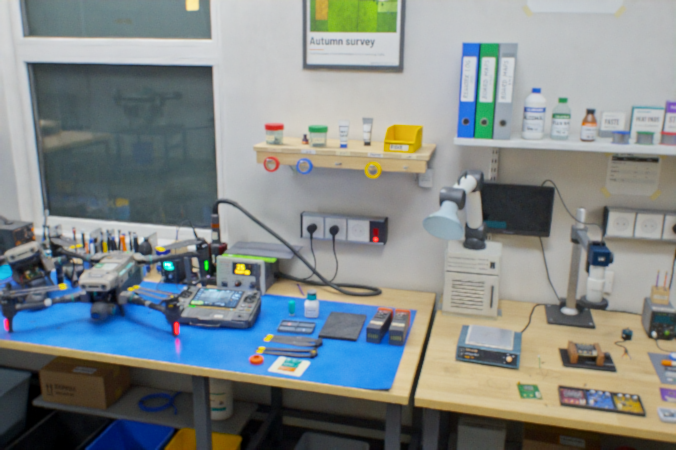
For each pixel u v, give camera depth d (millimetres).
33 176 2915
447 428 2572
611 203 2265
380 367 1918
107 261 2269
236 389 2854
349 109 2406
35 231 2930
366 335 2069
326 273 2602
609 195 2258
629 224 2221
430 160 2381
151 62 2632
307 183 2522
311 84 2416
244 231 2643
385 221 2432
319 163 2228
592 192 2271
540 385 1831
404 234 2479
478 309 2252
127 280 2263
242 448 2779
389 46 2300
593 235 2308
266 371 1887
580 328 2203
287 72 2427
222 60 2477
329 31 2338
